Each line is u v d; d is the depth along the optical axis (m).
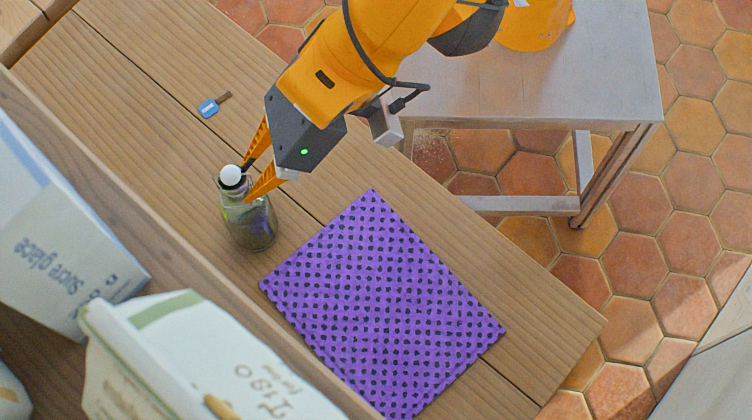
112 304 0.396
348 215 1.137
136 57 1.226
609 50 1.422
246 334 0.312
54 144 0.439
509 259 1.118
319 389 0.396
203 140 1.179
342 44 0.780
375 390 1.059
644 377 1.850
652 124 1.398
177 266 0.416
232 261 1.120
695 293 1.913
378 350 1.076
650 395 1.835
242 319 0.407
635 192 1.999
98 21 1.249
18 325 0.406
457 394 1.059
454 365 1.068
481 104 1.389
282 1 2.185
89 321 0.260
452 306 1.094
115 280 0.380
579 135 1.898
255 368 0.296
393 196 1.149
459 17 0.833
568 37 1.431
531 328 1.086
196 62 1.222
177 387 0.254
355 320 1.089
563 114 1.382
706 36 2.145
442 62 1.415
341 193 1.151
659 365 1.857
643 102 1.389
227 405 0.271
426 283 1.104
